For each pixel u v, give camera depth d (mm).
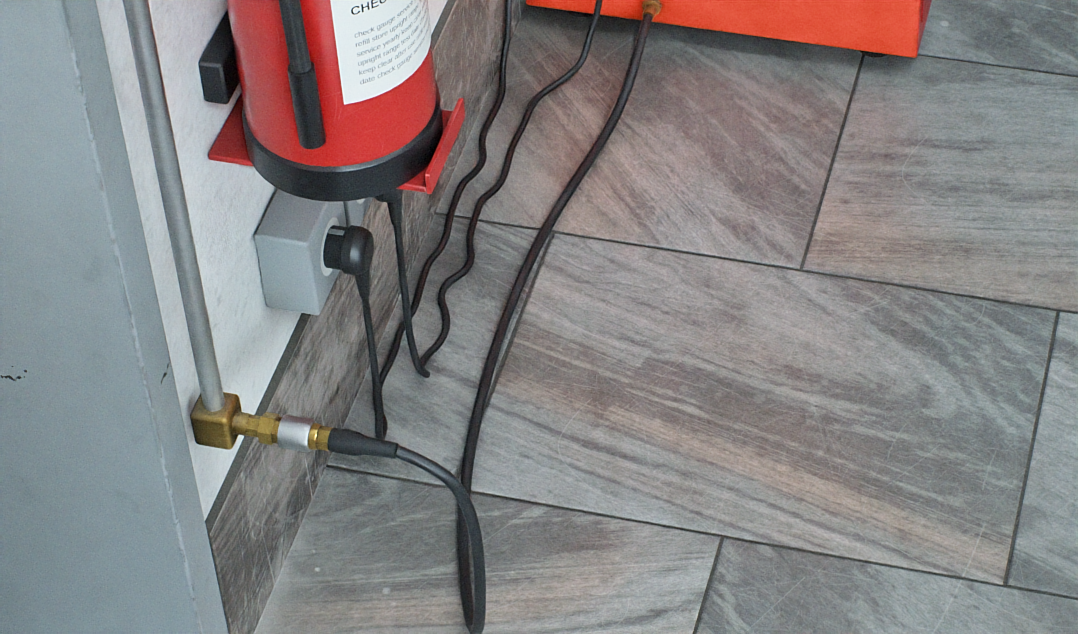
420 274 2643
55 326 1975
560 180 2728
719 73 2831
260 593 2339
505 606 2348
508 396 2523
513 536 2403
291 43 1888
